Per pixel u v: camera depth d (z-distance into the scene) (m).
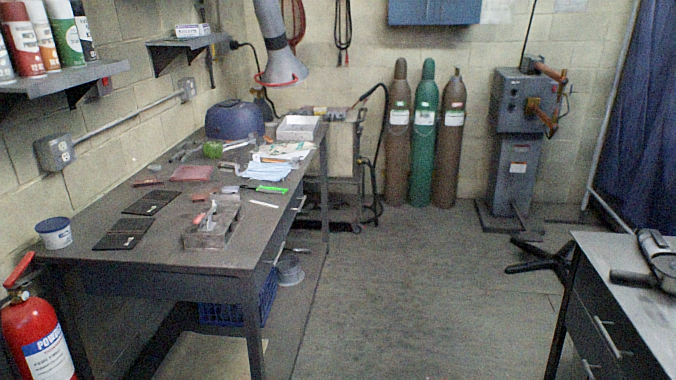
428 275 2.745
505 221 3.250
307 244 2.914
